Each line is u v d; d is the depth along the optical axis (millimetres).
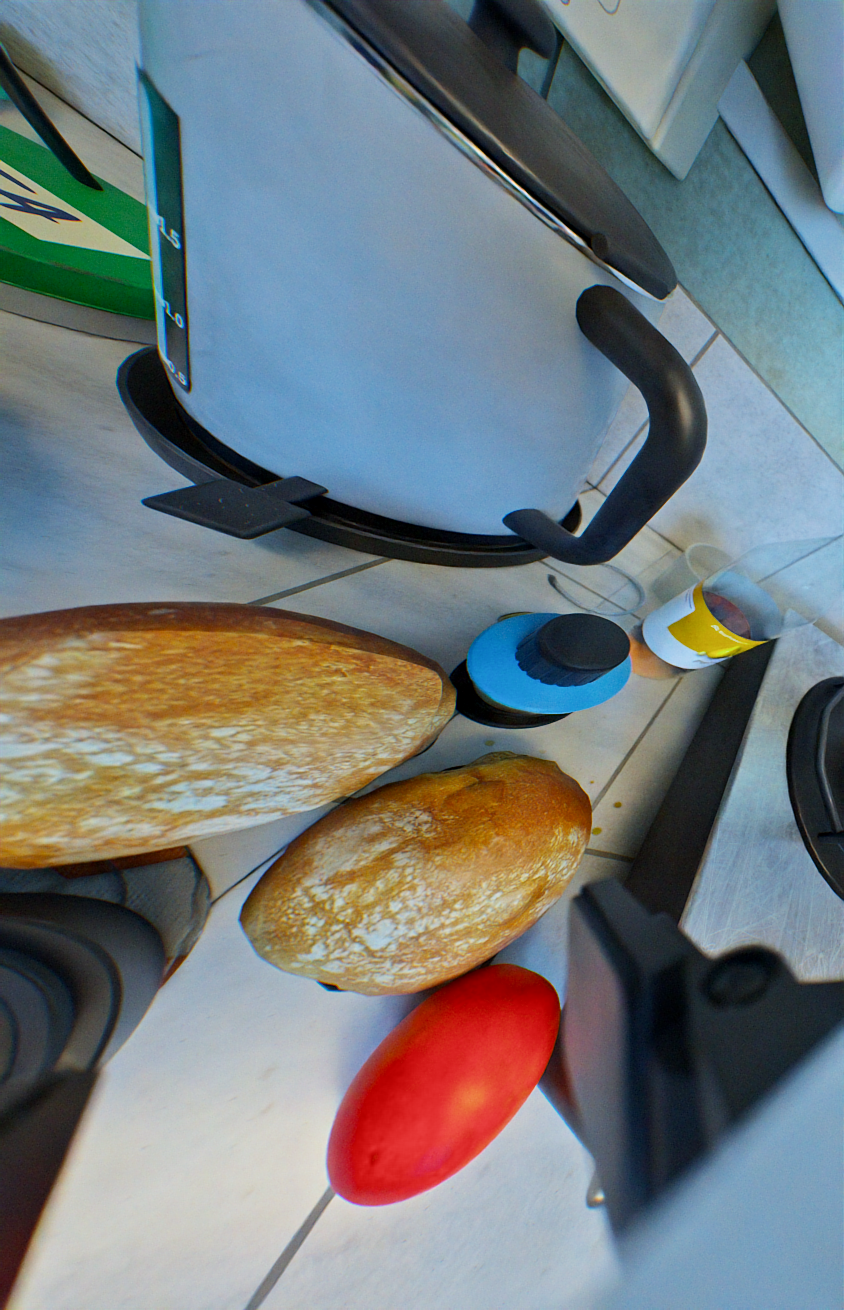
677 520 357
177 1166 96
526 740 201
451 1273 115
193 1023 106
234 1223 98
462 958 119
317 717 116
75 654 81
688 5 133
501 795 143
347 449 148
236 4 75
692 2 132
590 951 52
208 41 79
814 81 128
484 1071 108
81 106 195
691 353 244
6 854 82
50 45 180
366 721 127
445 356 126
